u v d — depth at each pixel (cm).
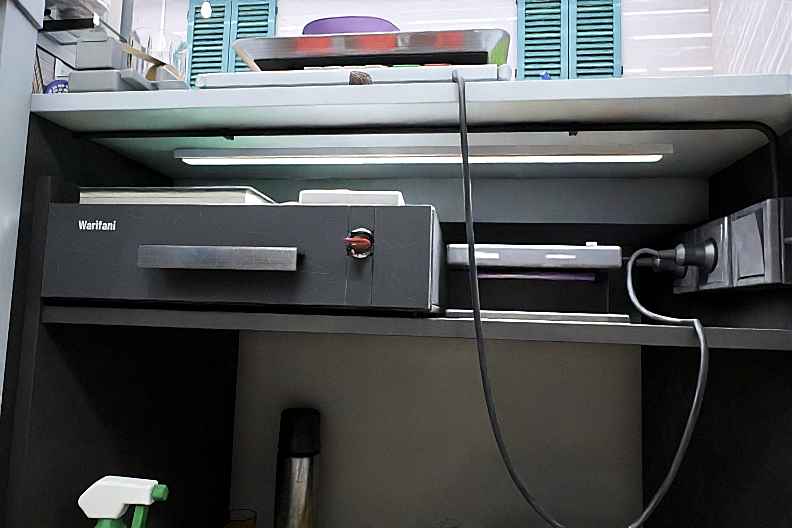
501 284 66.9
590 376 99.0
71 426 63.1
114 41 59.2
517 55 387.5
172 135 62.8
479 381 101.6
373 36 70.3
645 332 49.8
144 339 77.0
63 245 57.7
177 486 86.5
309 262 53.8
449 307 67.5
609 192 77.5
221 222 55.5
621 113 53.7
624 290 99.6
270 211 54.9
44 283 57.5
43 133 60.4
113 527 58.7
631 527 45.6
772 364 55.8
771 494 55.5
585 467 97.6
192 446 91.0
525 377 100.5
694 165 70.3
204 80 63.3
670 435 83.3
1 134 55.0
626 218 76.9
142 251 53.5
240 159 59.9
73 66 173.2
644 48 380.4
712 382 69.3
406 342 104.2
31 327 57.9
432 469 101.2
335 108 54.9
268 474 105.4
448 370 102.6
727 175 70.3
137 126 62.3
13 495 56.4
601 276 65.3
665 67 377.2
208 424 96.5
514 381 100.7
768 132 53.9
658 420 88.6
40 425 58.5
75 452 63.8
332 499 103.2
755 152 63.5
